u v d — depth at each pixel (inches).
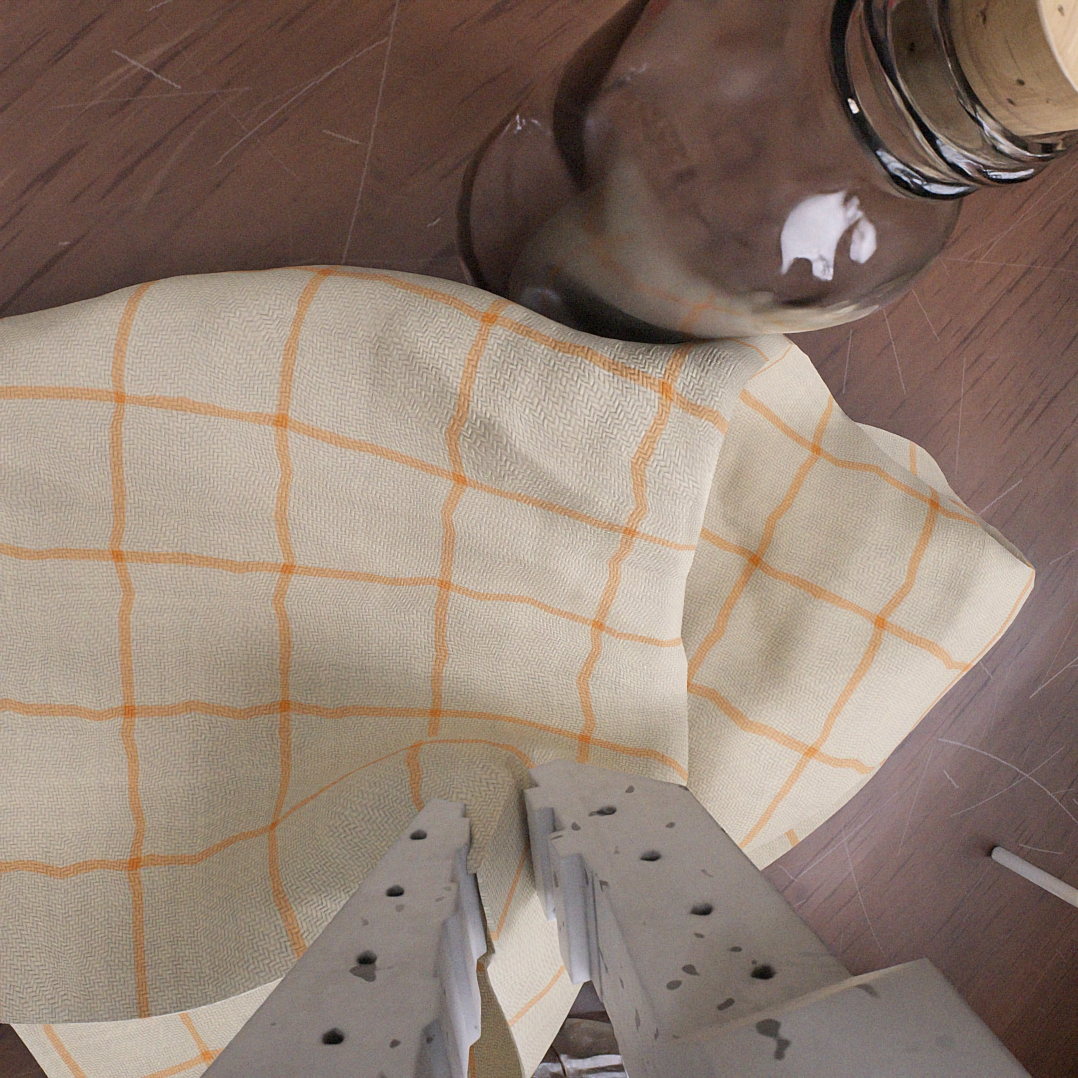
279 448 4.55
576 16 5.42
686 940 2.92
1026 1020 8.41
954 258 6.59
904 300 6.49
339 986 2.92
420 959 3.03
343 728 5.26
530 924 4.19
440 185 5.34
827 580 5.59
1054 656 7.57
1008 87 2.03
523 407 4.14
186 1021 5.52
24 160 4.57
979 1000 8.06
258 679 5.18
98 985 4.25
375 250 5.29
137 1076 5.46
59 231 4.71
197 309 4.31
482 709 5.35
